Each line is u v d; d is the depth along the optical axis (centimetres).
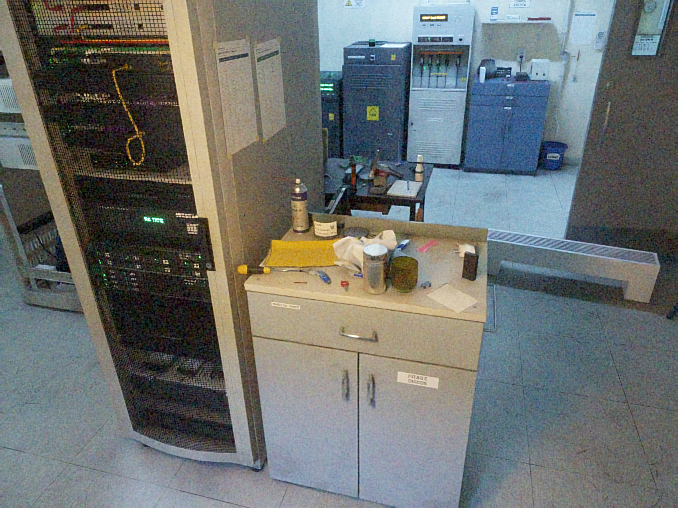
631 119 299.8
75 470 196.8
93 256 154.5
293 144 188.2
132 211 153.0
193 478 192.4
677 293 302.3
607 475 190.3
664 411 218.4
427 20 464.0
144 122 131.2
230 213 143.9
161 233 153.9
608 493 183.5
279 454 177.0
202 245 139.8
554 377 238.7
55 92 140.8
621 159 311.3
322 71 544.0
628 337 265.1
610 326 274.0
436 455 156.7
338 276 147.9
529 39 487.8
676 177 310.7
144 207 151.1
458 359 137.8
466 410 145.3
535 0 471.9
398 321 137.3
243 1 138.1
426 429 152.8
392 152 500.2
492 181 486.2
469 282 143.5
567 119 511.2
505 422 214.4
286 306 145.3
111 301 160.8
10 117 281.4
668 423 212.4
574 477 189.7
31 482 192.3
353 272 147.8
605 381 235.7
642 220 326.6
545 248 304.6
